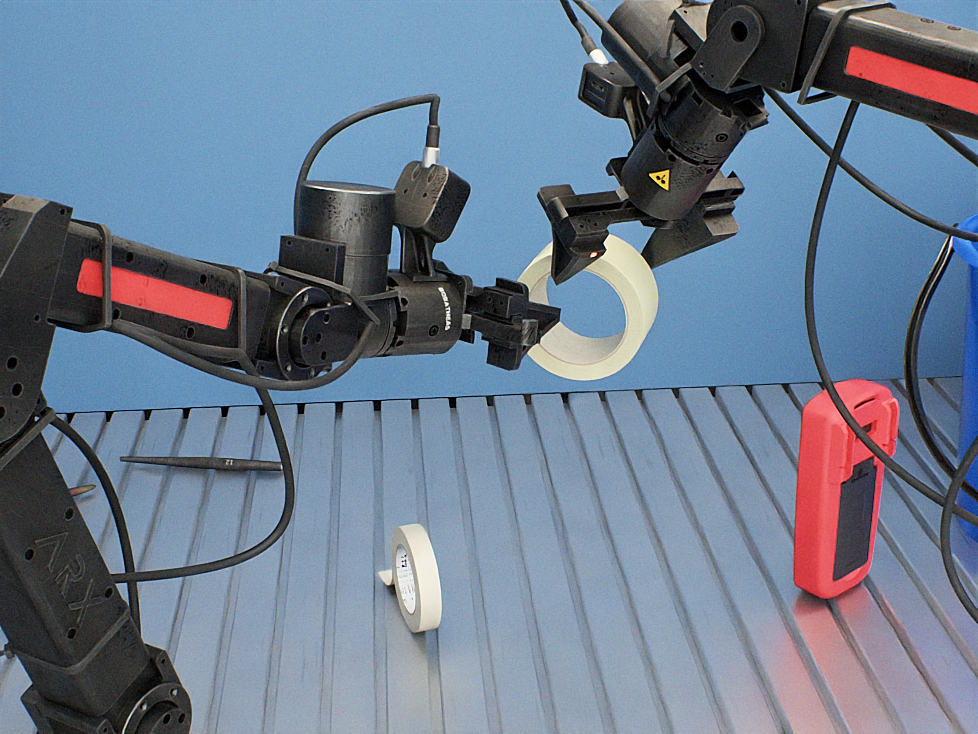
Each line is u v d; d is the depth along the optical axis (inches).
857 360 64.94
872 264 63.28
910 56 33.18
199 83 58.27
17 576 28.93
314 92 58.74
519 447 59.39
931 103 33.14
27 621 30.06
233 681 44.46
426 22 58.02
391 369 63.48
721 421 61.48
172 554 51.68
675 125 38.37
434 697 44.37
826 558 47.20
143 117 58.61
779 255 62.81
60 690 31.58
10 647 31.39
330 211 36.41
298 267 36.69
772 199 61.84
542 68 59.04
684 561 50.78
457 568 50.53
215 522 53.83
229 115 58.83
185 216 60.26
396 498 55.40
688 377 64.65
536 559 51.03
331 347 35.59
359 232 36.57
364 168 60.05
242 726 42.37
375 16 57.79
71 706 31.85
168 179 59.63
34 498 28.67
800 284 63.38
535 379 64.15
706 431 60.58
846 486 46.63
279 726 42.35
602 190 61.14
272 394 63.51
